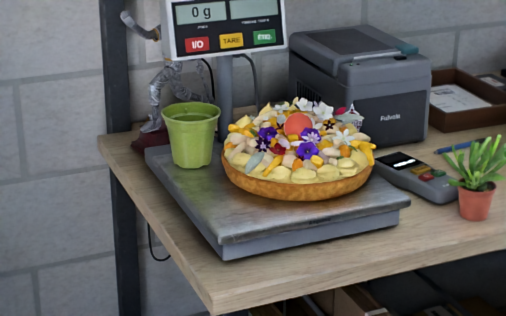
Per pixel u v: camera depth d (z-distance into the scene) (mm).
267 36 1495
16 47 1647
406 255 1273
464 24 2036
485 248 1331
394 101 1593
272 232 1233
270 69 1878
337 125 1405
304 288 1220
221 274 1218
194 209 1282
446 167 1556
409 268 1284
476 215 1360
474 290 2360
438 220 1369
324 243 1300
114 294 1922
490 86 1846
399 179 1468
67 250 1839
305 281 1216
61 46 1681
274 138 1342
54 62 1686
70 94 1722
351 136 1357
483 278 2357
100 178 1811
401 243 1301
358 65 1559
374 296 1762
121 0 1619
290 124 1359
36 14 1640
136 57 1748
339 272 1235
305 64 1688
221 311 1178
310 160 1302
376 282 2211
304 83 1704
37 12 1640
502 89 1900
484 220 1369
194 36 1450
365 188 1342
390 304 2256
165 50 1466
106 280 1901
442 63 2051
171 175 1385
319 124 1380
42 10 1642
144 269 1929
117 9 1622
